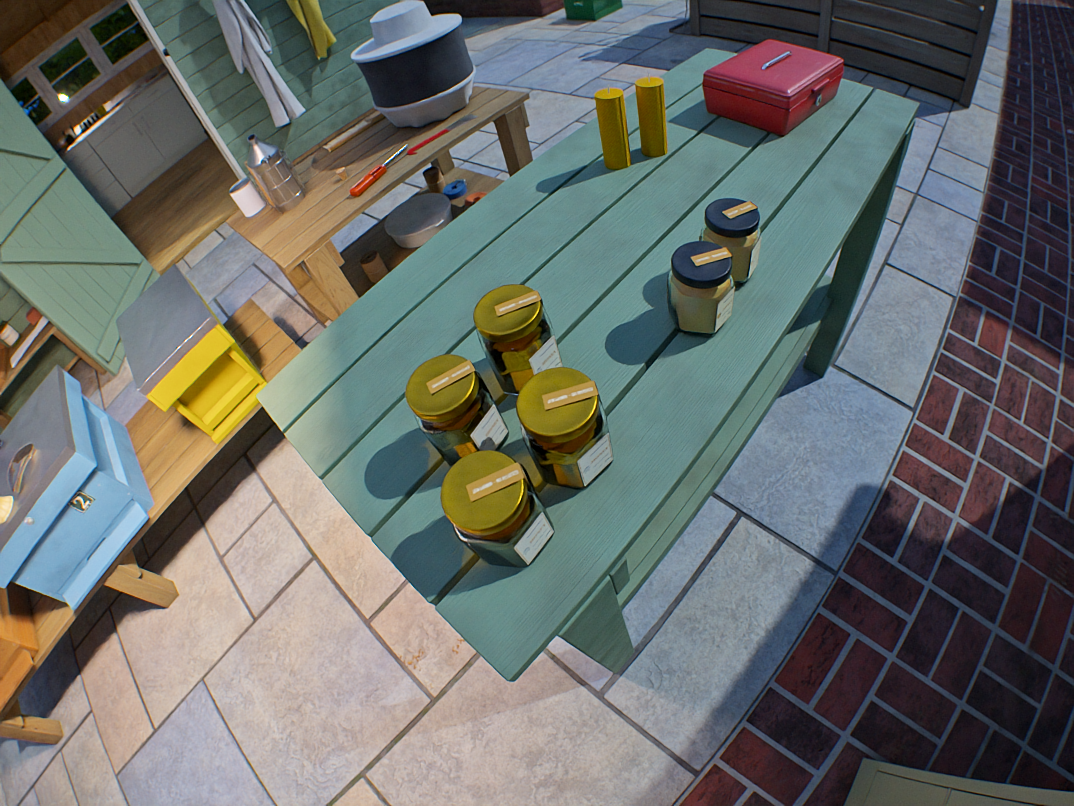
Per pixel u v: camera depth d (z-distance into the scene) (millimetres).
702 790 859
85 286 1985
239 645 1244
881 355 1321
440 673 1117
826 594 1026
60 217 1819
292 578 1339
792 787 815
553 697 1040
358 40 2771
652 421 470
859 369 1314
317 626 1240
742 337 500
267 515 1473
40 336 1879
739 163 682
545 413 385
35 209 1651
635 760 927
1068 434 1021
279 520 1454
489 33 3779
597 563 409
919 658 881
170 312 1180
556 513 441
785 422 1284
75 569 1058
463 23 4220
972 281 1385
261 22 2254
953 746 748
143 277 2433
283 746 1063
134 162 3732
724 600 1078
